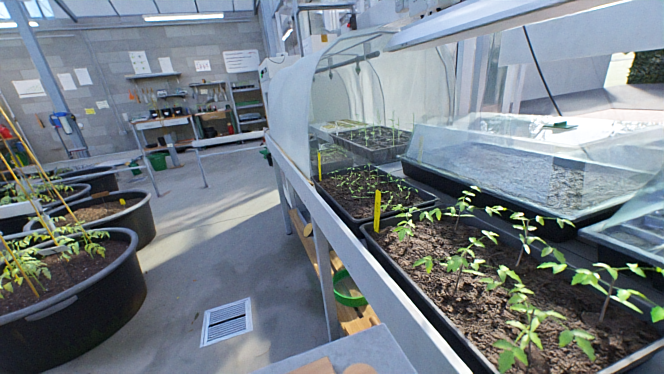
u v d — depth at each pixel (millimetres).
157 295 1660
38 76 5286
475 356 269
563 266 311
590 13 683
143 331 1406
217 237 2267
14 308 1233
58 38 5196
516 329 307
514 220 557
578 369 260
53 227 1754
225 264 1889
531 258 410
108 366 1236
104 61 5523
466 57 1102
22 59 5137
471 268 408
